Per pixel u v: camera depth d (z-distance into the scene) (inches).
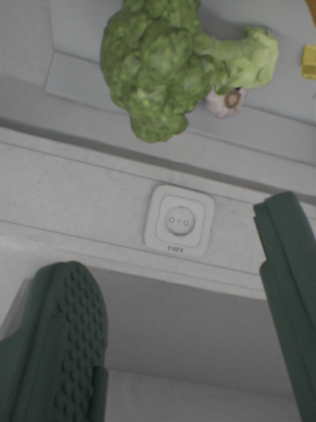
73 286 4.31
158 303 22.09
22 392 3.17
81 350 4.07
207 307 22.62
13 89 21.69
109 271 21.74
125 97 13.92
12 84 21.71
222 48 15.23
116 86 14.32
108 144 22.43
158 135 14.91
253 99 22.62
